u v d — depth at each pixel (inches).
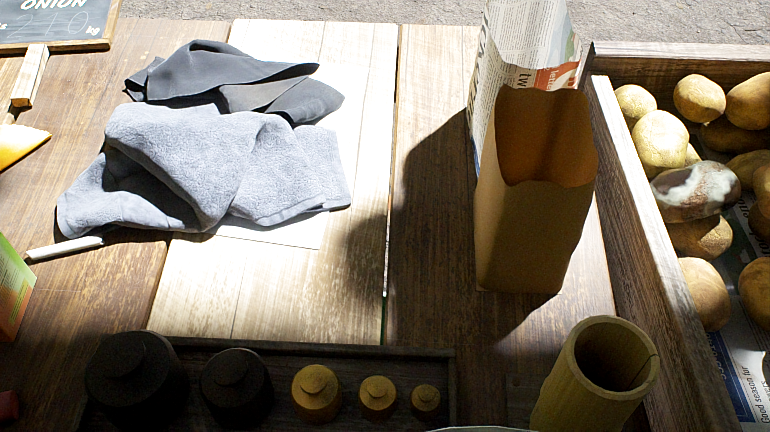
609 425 16.16
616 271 26.07
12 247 21.16
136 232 23.81
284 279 22.68
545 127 21.70
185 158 23.05
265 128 24.56
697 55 30.32
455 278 22.70
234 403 18.08
